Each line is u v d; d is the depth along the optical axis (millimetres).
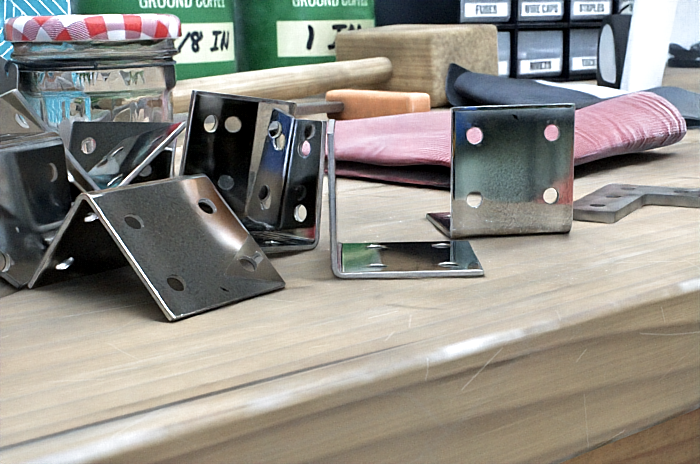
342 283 293
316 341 241
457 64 821
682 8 1485
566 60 1077
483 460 247
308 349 236
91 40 426
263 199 339
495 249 331
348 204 413
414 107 675
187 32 818
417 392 230
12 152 287
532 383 253
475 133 458
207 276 272
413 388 229
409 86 829
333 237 293
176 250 272
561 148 343
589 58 1101
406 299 275
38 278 288
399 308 267
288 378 217
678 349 288
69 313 267
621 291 280
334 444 218
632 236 347
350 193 438
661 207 396
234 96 318
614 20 912
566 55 1076
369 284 291
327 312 264
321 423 215
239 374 220
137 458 190
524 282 290
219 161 321
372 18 954
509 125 339
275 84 760
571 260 315
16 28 433
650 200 401
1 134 310
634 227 361
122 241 264
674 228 358
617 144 485
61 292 288
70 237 281
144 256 265
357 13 931
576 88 809
